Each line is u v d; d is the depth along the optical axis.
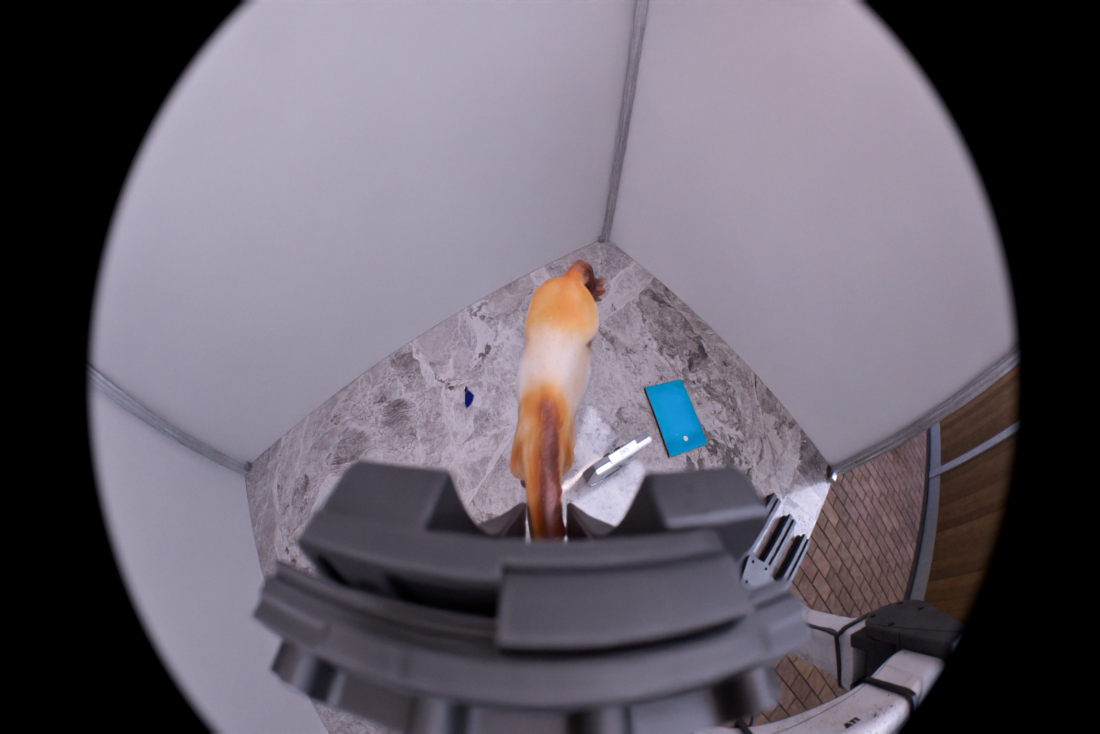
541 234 0.747
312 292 0.423
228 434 0.408
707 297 0.720
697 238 0.649
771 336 0.598
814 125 0.273
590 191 0.736
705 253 0.653
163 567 0.138
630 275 0.845
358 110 0.275
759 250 0.521
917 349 0.272
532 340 0.175
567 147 0.580
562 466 0.155
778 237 0.465
